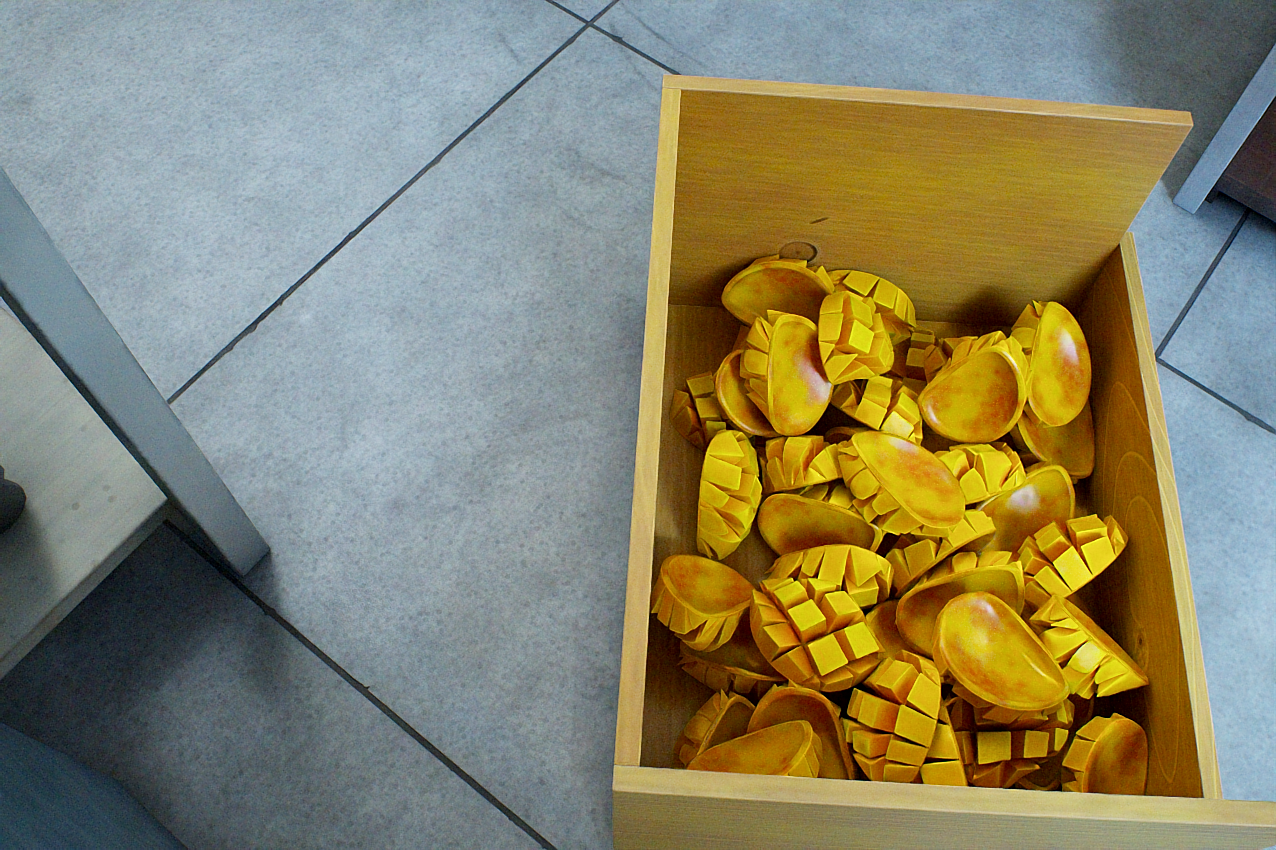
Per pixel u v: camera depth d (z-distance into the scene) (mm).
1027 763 713
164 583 834
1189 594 703
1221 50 1104
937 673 696
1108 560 750
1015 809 521
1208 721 667
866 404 813
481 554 849
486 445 890
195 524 757
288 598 831
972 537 764
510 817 764
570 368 923
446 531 857
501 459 885
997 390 798
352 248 973
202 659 809
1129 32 1111
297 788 769
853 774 716
